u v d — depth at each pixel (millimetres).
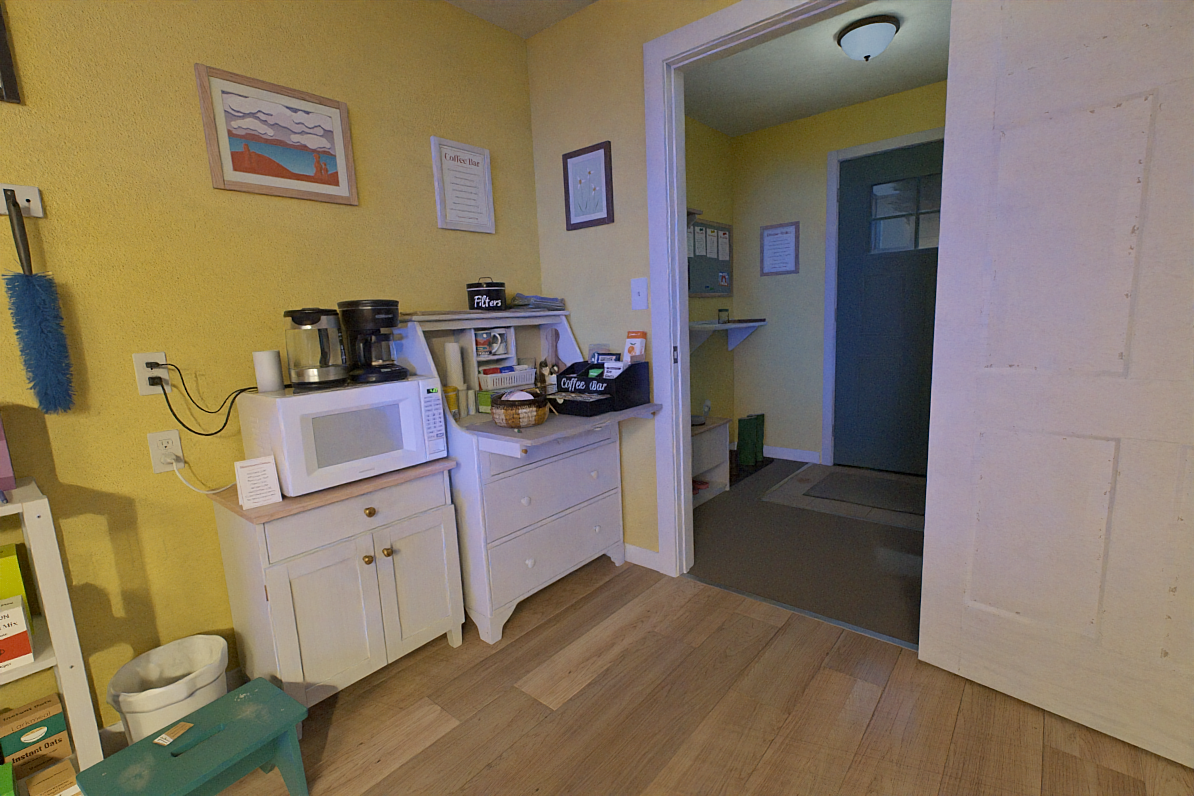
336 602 1537
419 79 2037
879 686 1601
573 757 1395
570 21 2244
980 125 1393
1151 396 1232
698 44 1891
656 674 1699
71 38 1332
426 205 2093
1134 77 1183
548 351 2515
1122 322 1257
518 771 1360
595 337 2417
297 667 1459
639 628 1950
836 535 2656
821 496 3181
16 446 1306
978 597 1555
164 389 1433
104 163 1391
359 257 1907
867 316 3531
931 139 3153
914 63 2848
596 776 1334
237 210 1619
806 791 1267
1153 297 1208
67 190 1343
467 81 2197
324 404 1483
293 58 1707
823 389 3762
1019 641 1489
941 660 1646
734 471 3585
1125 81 1194
